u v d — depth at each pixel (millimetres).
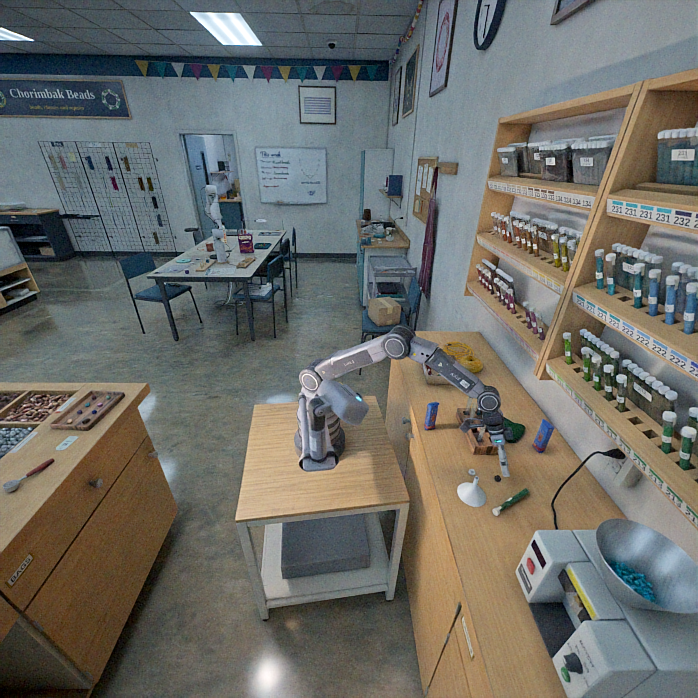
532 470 1027
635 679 510
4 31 4142
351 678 1272
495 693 596
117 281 5241
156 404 2660
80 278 5346
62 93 5235
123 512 1299
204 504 1901
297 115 5434
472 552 810
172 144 5613
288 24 3781
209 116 5424
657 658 506
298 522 1551
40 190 5936
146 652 1331
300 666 1300
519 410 1273
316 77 5192
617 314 749
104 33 4143
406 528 1451
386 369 3144
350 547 1454
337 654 1333
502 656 640
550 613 691
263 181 5902
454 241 2275
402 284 3818
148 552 1469
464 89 2099
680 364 619
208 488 1993
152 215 6172
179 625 1409
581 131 1050
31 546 915
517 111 1463
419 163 3261
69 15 3622
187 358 3271
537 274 1066
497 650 648
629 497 889
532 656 641
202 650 1339
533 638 665
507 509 911
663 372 780
